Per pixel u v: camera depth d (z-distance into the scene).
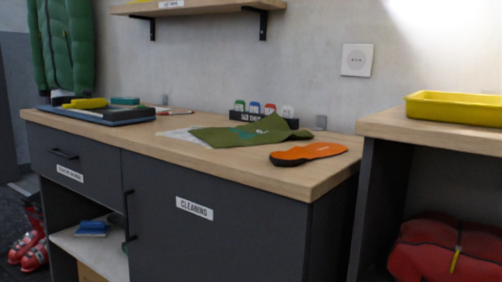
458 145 0.469
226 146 0.767
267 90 1.121
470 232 0.717
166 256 0.837
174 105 1.398
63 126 1.010
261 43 1.102
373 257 0.713
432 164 0.840
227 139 0.804
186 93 1.344
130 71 1.529
